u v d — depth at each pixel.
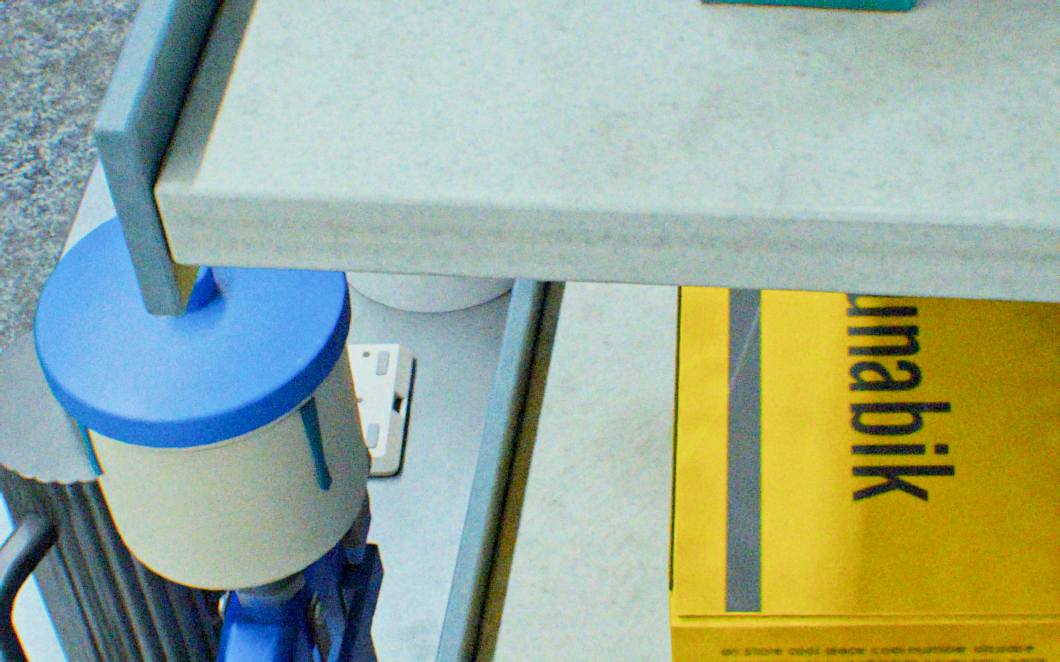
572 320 0.737
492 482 0.682
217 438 0.784
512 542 0.682
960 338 0.596
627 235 0.371
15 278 2.700
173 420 0.777
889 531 0.559
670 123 0.378
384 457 1.272
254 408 0.781
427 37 0.397
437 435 1.295
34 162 2.826
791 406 0.586
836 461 0.574
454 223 0.375
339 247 0.383
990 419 0.578
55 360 0.798
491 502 0.678
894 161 0.368
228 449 0.796
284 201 0.377
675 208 0.366
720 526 0.564
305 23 0.402
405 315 1.356
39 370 1.079
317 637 0.927
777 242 0.368
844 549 0.556
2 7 3.025
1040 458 0.569
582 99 0.383
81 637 1.125
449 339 1.340
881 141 0.371
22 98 2.904
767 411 0.586
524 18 0.398
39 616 1.238
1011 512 0.559
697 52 0.388
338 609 0.991
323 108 0.388
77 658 1.146
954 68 0.380
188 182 0.380
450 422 1.300
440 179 0.374
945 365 0.591
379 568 0.997
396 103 0.387
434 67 0.392
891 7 0.389
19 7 3.022
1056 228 0.357
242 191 0.378
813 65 0.384
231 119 0.388
